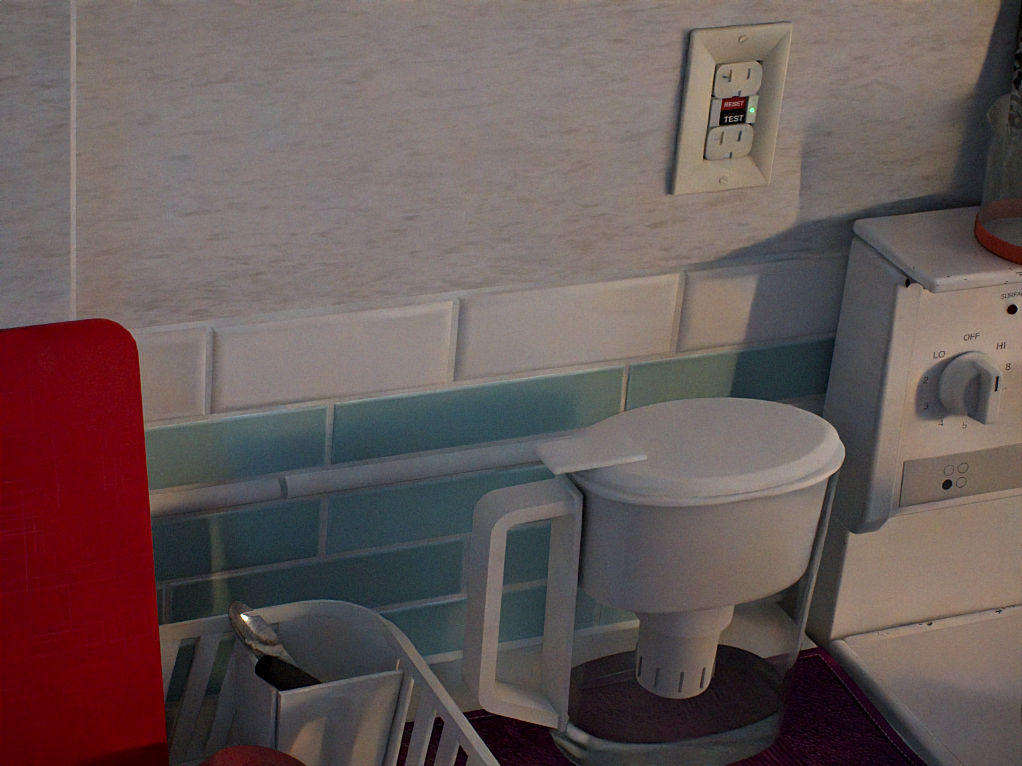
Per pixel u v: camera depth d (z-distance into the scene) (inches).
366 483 62.03
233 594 62.30
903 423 65.15
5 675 55.59
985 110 65.08
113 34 54.22
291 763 56.73
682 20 59.96
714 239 63.53
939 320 64.34
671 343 64.17
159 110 55.53
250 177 57.27
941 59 63.69
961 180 65.89
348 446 61.54
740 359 65.27
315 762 58.81
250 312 59.01
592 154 60.77
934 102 64.27
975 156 65.69
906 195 65.38
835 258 64.94
